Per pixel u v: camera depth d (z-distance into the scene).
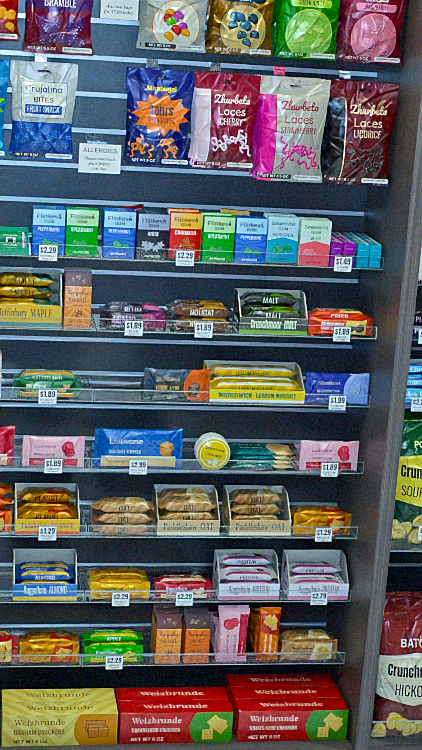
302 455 3.151
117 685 3.407
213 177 3.128
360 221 3.206
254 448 3.157
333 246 3.030
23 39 2.990
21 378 3.014
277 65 3.087
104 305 3.048
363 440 3.178
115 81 3.042
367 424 3.150
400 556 3.437
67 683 3.386
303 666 3.472
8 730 3.101
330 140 3.005
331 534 3.193
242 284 3.201
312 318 3.078
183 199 3.130
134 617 3.369
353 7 2.895
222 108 2.903
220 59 3.065
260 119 2.974
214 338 3.223
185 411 3.257
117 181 3.097
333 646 3.290
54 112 2.850
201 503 3.143
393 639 3.195
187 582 3.189
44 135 2.855
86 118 3.052
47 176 3.071
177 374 3.049
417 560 3.447
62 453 3.056
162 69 2.913
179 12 2.835
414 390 3.145
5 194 3.067
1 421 3.195
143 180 3.106
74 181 3.083
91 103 3.046
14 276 2.988
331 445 3.148
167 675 3.421
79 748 3.124
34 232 2.924
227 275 3.203
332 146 2.966
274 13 2.958
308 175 2.971
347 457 3.161
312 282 3.225
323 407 3.307
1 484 3.099
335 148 2.964
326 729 3.224
